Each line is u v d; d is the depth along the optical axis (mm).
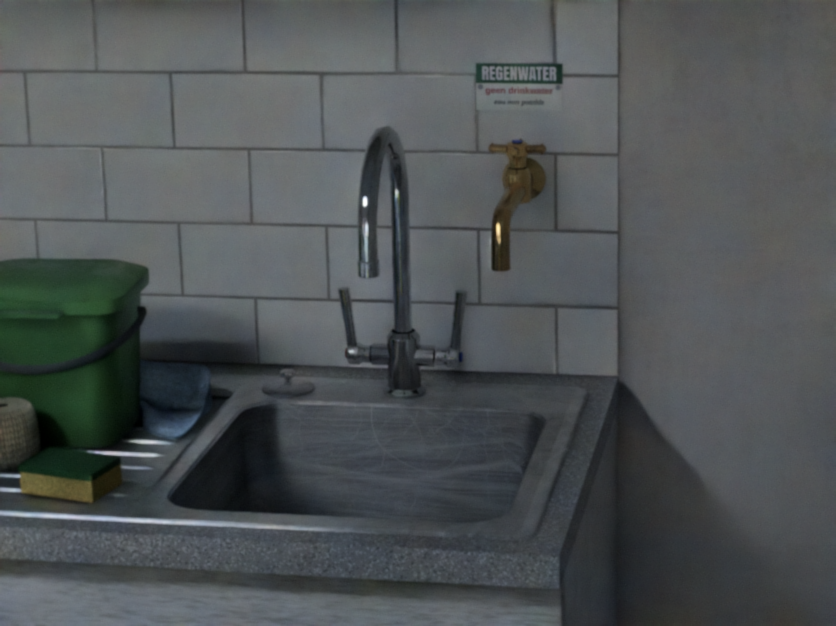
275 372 2821
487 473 2667
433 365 2689
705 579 2828
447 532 2251
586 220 2718
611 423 2695
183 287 2847
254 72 2748
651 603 2852
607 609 2729
